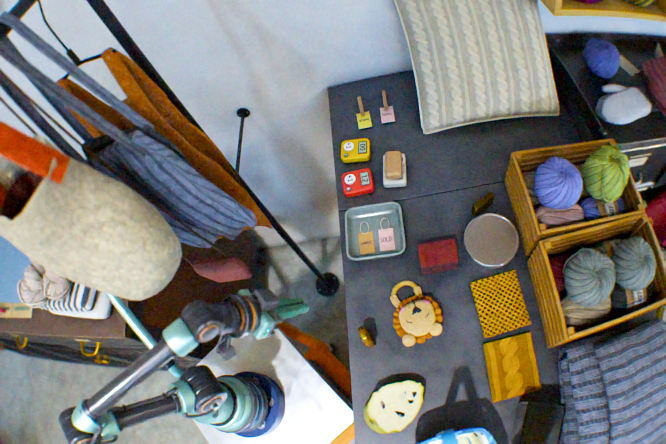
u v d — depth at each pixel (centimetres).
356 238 80.7
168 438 166.9
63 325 90.4
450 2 72.0
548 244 57.3
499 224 71.5
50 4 65.9
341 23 87.1
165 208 64.9
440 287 71.2
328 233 193.4
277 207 167.5
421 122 87.9
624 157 53.3
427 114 85.4
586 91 78.9
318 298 183.2
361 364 68.6
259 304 57.4
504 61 73.7
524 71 73.8
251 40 90.0
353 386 66.9
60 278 77.7
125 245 42.5
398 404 59.0
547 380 56.3
